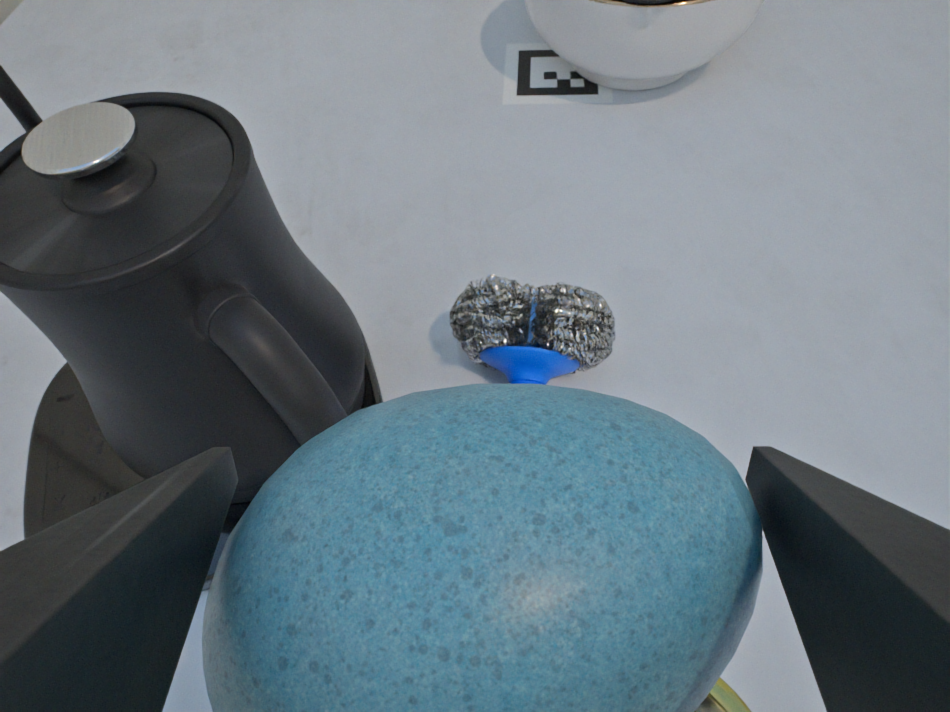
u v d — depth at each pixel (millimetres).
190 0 730
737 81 574
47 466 374
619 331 429
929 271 439
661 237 474
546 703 64
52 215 244
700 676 71
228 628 75
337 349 332
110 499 75
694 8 470
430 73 615
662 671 68
